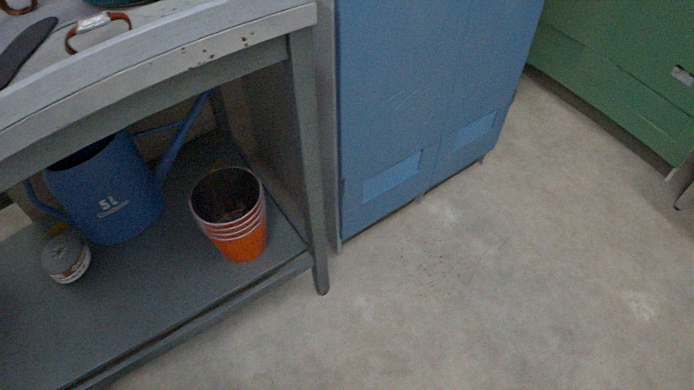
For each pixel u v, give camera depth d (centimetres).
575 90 140.4
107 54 30.3
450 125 91.6
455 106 87.1
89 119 34.2
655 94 112.3
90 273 76.8
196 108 79.8
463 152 106.4
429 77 73.7
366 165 81.1
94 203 71.1
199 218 66.2
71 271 71.2
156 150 103.3
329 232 102.3
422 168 97.5
